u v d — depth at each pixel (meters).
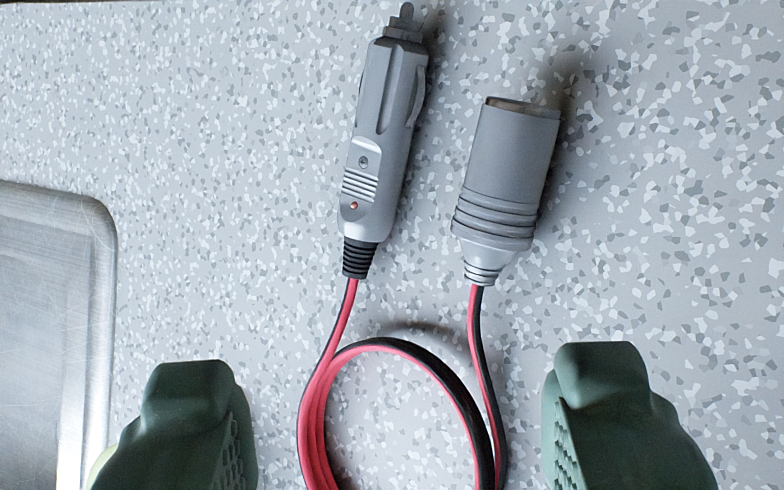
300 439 0.291
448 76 0.260
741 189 0.210
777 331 0.207
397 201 0.266
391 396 0.281
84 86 0.380
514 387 0.252
